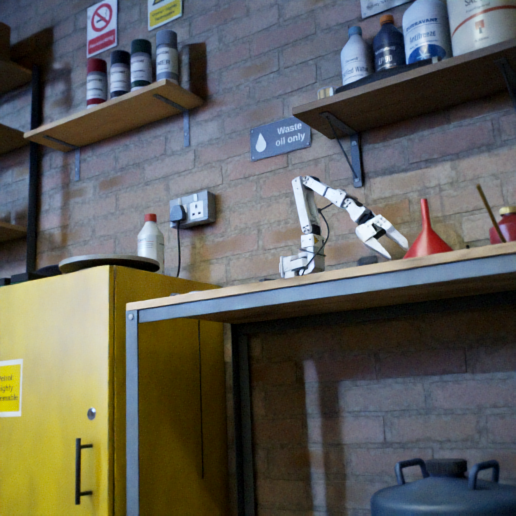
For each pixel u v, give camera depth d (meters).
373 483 1.600
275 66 1.963
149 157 2.190
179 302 1.438
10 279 1.801
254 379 1.831
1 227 2.337
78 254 2.307
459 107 1.630
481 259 1.101
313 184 1.554
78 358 1.578
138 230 2.168
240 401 1.829
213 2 2.143
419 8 1.587
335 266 1.750
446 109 1.650
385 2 1.784
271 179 1.907
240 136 1.994
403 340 1.615
